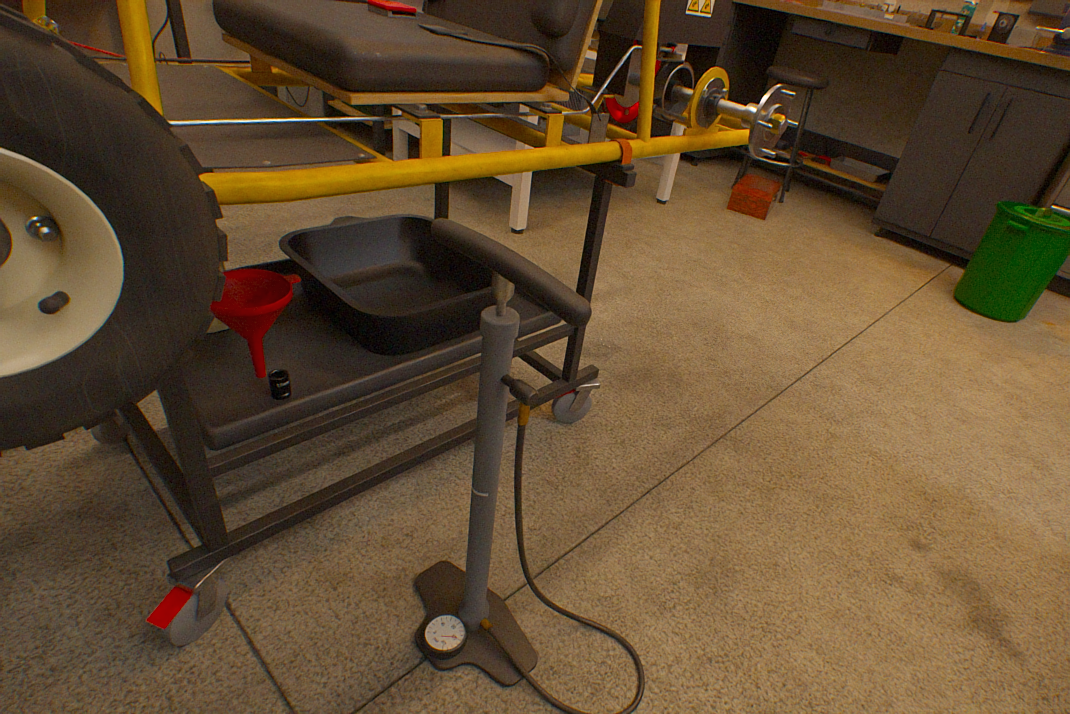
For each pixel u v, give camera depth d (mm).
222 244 437
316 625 908
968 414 1754
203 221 407
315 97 2985
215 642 863
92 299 393
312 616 919
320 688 835
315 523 1060
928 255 2967
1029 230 2203
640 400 1535
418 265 1286
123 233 381
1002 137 2565
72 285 391
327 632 902
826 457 1468
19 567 906
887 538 1270
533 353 1364
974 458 1572
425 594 968
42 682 784
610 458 1332
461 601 936
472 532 811
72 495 1024
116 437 1117
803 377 1771
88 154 344
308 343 995
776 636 1027
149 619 786
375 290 1168
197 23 2499
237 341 967
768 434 1506
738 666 969
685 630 1007
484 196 2597
